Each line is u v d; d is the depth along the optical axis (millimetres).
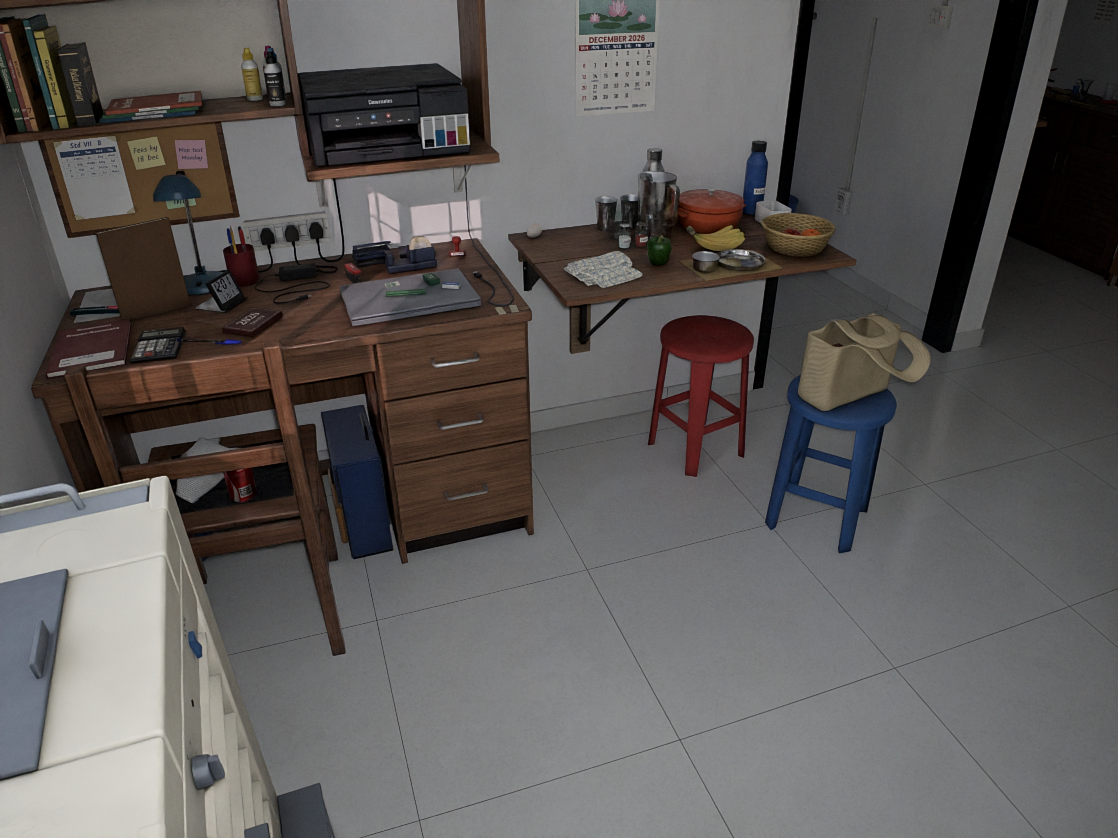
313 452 2010
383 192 2312
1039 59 2834
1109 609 2120
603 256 2237
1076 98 4274
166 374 1533
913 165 3481
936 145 3332
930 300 3536
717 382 3071
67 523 912
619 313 2785
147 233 1917
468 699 1903
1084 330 3616
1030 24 2738
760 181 2593
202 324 1956
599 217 2496
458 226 2439
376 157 1888
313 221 2258
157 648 752
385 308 1967
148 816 605
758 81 2523
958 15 3084
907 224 3586
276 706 1882
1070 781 1684
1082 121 4073
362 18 2066
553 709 1878
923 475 2662
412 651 2031
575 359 2819
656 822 1632
